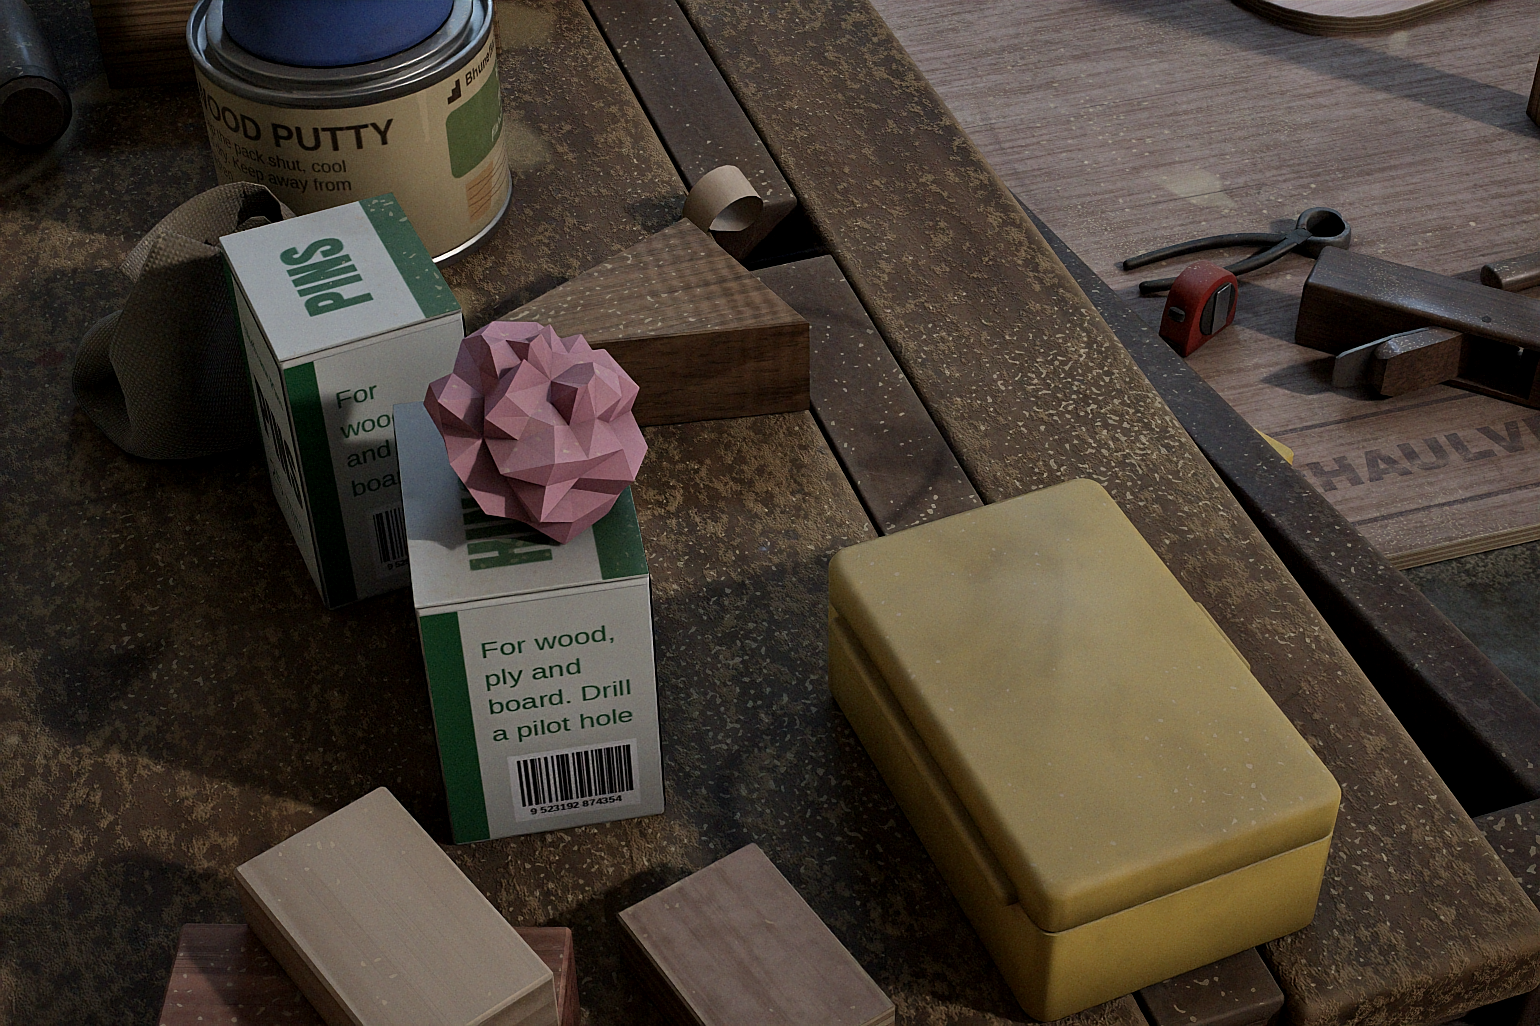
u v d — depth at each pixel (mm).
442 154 756
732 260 723
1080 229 2123
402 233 640
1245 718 557
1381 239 2104
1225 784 542
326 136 736
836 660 618
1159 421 718
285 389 607
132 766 618
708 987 541
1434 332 1911
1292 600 659
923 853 593
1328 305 1952
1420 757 615
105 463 710
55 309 769
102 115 856
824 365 741
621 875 589
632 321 701
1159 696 563
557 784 587
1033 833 532
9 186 822
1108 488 695
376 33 731
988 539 605
